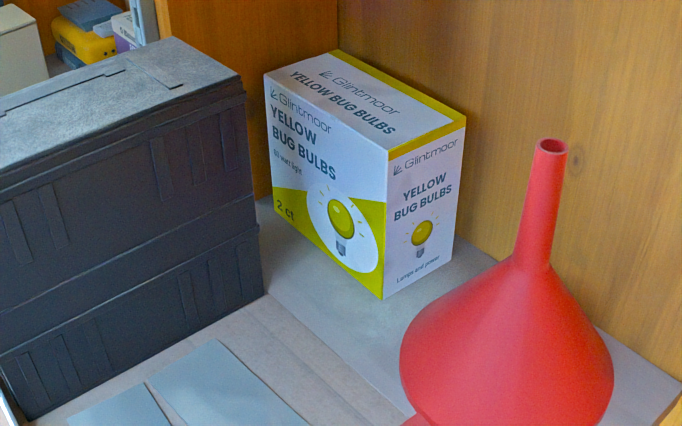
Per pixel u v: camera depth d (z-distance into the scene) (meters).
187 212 0.384
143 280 0.386
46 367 0.368
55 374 0.375
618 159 0.367
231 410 0.385
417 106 0.424
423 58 0.459
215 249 0.409
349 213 0.443
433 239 0.455
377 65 0.500
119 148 0.334
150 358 0.419
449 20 0.426
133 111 0.335
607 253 0.400
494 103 0.426
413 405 0.383
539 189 0.317
